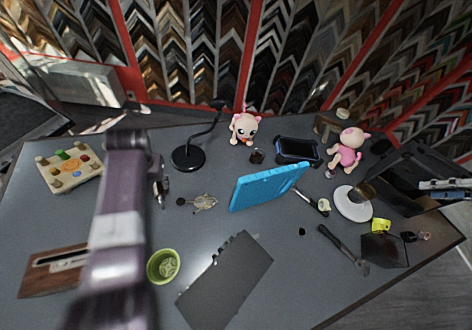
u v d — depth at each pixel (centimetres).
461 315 145.7
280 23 146.2
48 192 64.8
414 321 137.2
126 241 24.4
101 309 18.4
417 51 166.4
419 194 87.5
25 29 142.5
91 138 81.2
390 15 144.9
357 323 130.0
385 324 132.7
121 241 24.1
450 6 138.7
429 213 90.9
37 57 159.0
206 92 194.8
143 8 135.6
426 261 75.4
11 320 45.7
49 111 102.2
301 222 75.6
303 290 61.2
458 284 160.3
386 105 218.2
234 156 89.9
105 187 27.7
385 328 131.2
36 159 62.4
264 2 134.8
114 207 26.5
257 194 64.6
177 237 63.7
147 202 69.0
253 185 55.3
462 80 179.5
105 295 20.2
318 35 154.3
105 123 194.7
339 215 80.9
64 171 65.2
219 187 78.3
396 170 77.3
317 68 176.6
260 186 58.5
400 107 220.6
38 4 131.9
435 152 75.7
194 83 185.4
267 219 73.7
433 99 202.9
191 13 137.6
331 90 198.4
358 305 61.5
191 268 59.1
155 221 65.5
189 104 207.8
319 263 67.2
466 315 146.4
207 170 82.3
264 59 166.9
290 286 61.2
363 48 165.3
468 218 208.4
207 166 83.5
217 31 149.5
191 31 148.4
